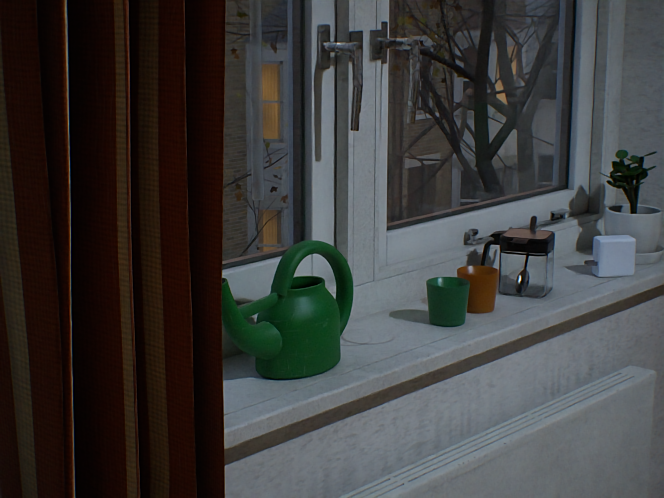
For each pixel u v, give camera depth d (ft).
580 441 6.538
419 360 5.587
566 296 6.657
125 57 2.978
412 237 6.619
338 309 5.481
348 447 5.509
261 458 5.101
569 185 7.778
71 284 3.262
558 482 6.432
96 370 3.252
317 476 5.382
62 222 2.957
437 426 5.987
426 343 5.825
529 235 6.640
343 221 6.105
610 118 7.781
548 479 6.352
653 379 7.042
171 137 3.153
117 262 3.105
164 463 3.398
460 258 6.825
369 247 6.234
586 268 7.274
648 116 7.739
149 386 3.385
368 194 6.167
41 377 3.058
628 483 7.016
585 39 7.588
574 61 7.612
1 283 3.096
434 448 5.997
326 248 5.459
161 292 3.279
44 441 3.095
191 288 3.381
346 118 5.983
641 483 7.136
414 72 6.048
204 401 3.417
